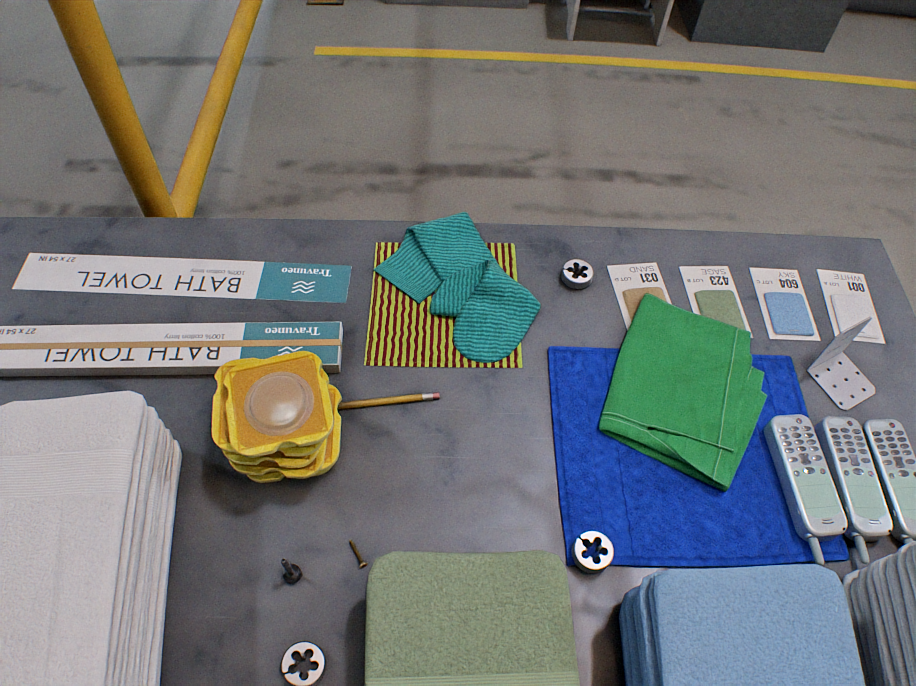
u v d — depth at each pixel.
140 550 0.558
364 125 2.105
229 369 0.640
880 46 2.556
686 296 0.822
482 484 0.677
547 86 2.262
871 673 0.567
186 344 0.728
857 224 1.978
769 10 2.354
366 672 0.508
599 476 0.684
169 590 0.604
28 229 0.834
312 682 0.556
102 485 0.532
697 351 0.763
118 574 0.508
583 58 2.365
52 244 0.822
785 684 0.484
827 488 0.661
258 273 0.810
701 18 2.388
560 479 0.680
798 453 0.682
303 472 0.638
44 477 0.534
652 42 2.450
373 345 0.760
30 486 0.529
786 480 0.673
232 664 0.573
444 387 0.736
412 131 2.099
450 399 0.728
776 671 0.489
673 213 1.957
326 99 2.169
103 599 0.487
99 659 0.464
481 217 1.908
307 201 1.912
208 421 0.700
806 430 0.696
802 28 2.410
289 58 2.287
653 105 2.236
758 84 2.344
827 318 0.815
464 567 0.553
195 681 0.563
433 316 0.786
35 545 0.502
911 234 1.970
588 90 2.262
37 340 0.722
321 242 0.842
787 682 0.484
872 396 0.756
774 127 2.212
